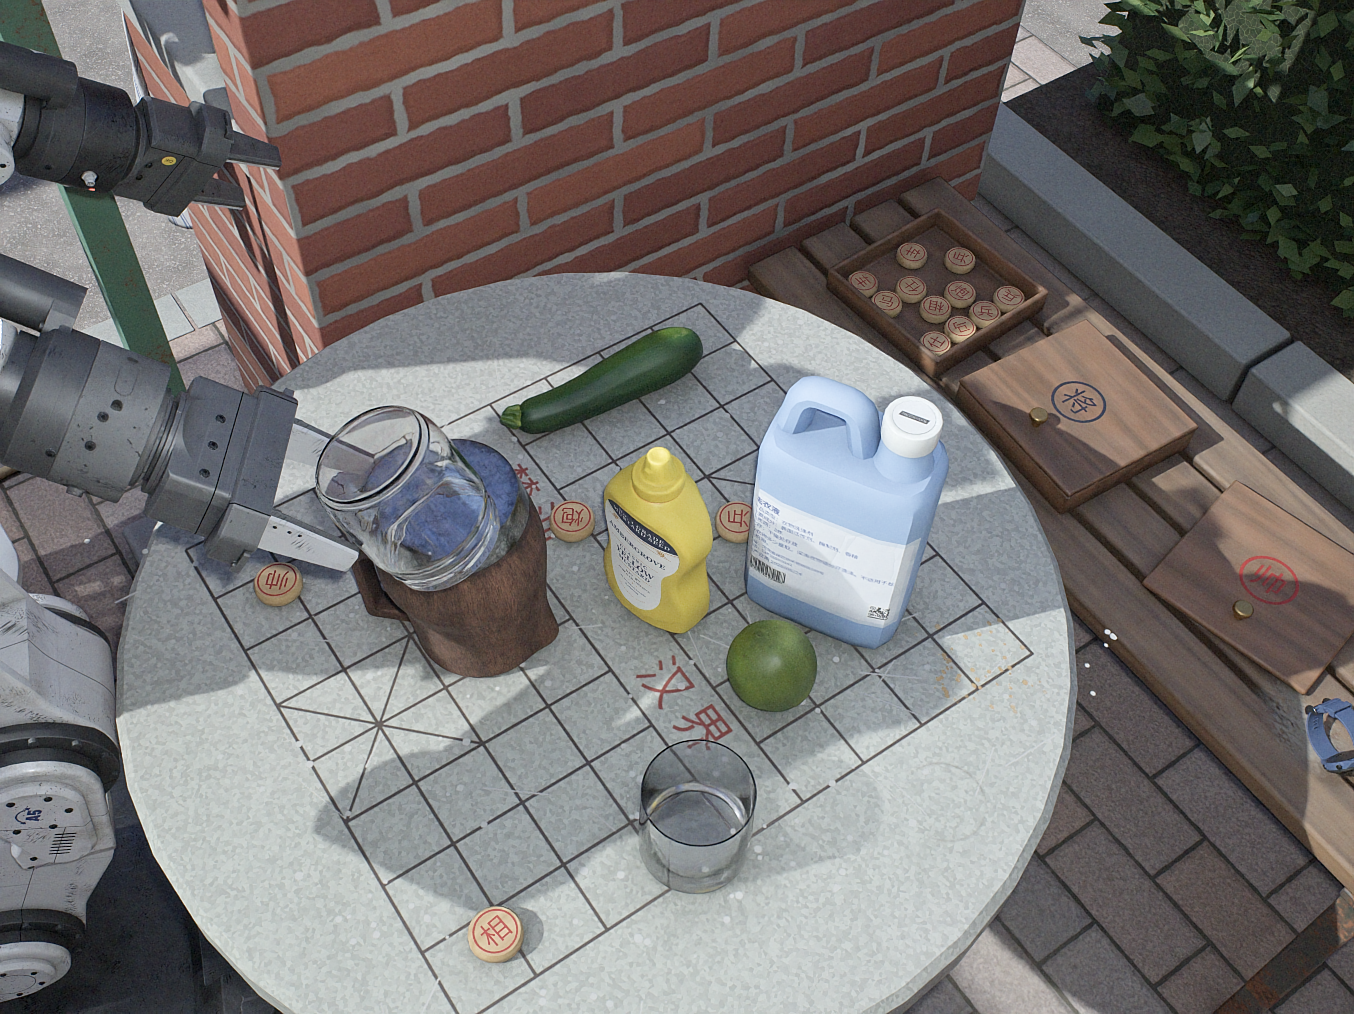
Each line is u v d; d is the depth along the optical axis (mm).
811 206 1885
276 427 877
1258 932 1796
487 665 1143
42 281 815
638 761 1121
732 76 1619
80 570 2065
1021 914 1801
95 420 803
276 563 1205
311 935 1032
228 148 1214
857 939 1042
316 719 1135
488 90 1424
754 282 1871
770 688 1100
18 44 1316
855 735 1140
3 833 1205
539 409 1285
